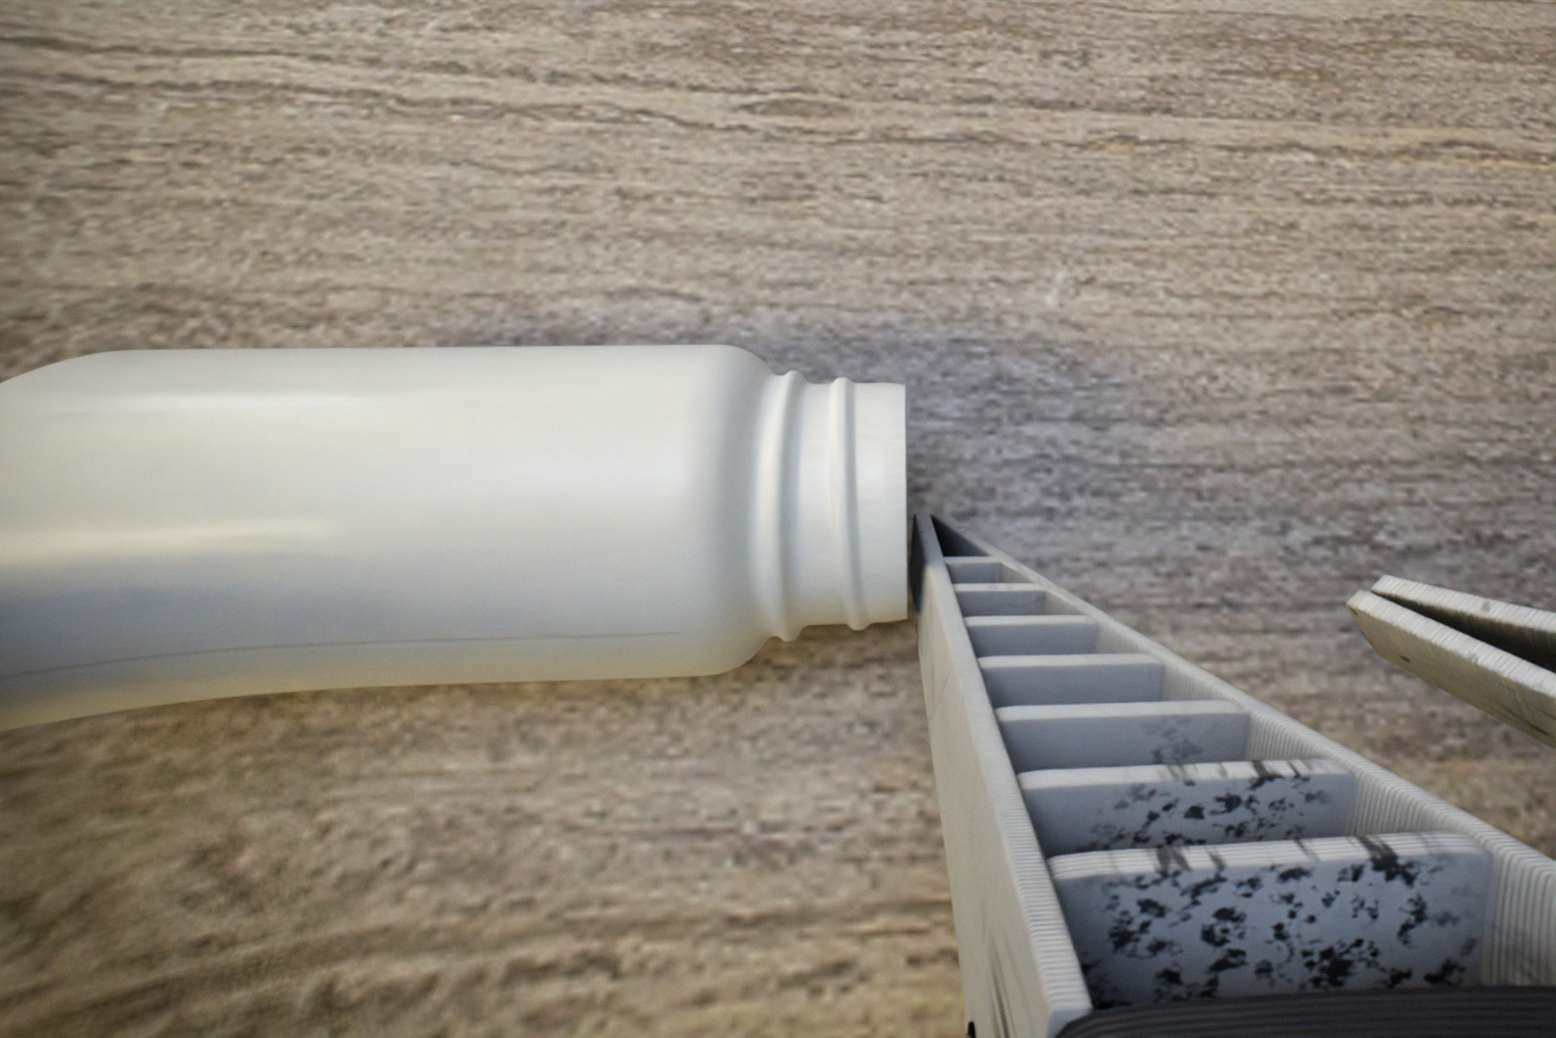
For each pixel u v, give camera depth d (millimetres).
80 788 127
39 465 98
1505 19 212
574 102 180
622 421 107
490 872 125
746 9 193
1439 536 157
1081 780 66
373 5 186
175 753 128
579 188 172
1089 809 66
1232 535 154
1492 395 170
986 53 194
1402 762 141
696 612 104
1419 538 157
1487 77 204
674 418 107
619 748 132
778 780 133
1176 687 86
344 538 99
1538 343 176
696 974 122
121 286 156
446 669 106
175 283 157
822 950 124
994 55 194
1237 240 180
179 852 124
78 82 172
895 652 142
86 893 123
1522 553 157
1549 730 73
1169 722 77
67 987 120
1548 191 192
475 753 130
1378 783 67
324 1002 120
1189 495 157
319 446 102
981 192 179
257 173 167
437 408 106
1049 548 151
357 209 166
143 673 101
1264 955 58
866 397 121
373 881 124
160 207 162
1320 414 165
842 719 137
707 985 122
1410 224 185
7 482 97
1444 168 192
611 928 123
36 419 102
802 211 174
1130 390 164
